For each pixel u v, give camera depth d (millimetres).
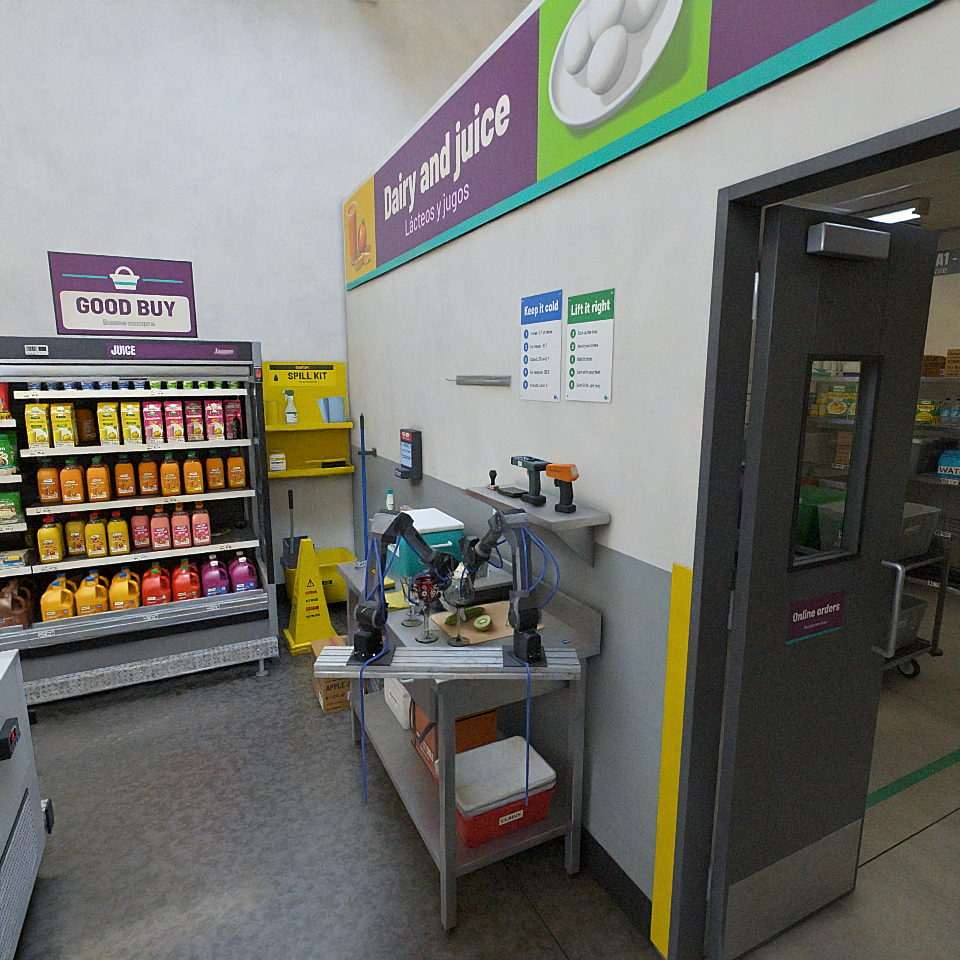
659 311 1624
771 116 1285
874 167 1164
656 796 1789
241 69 4002
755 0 1283
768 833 1770
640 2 1581
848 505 1749
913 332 1694
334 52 4237
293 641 3852
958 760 2750
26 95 3539
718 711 1664
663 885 1786
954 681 3457
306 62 4168
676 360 1582
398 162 3268
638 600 1793
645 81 1587
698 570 1560
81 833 2323
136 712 3154
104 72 3684
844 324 1559
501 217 2344
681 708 1660
